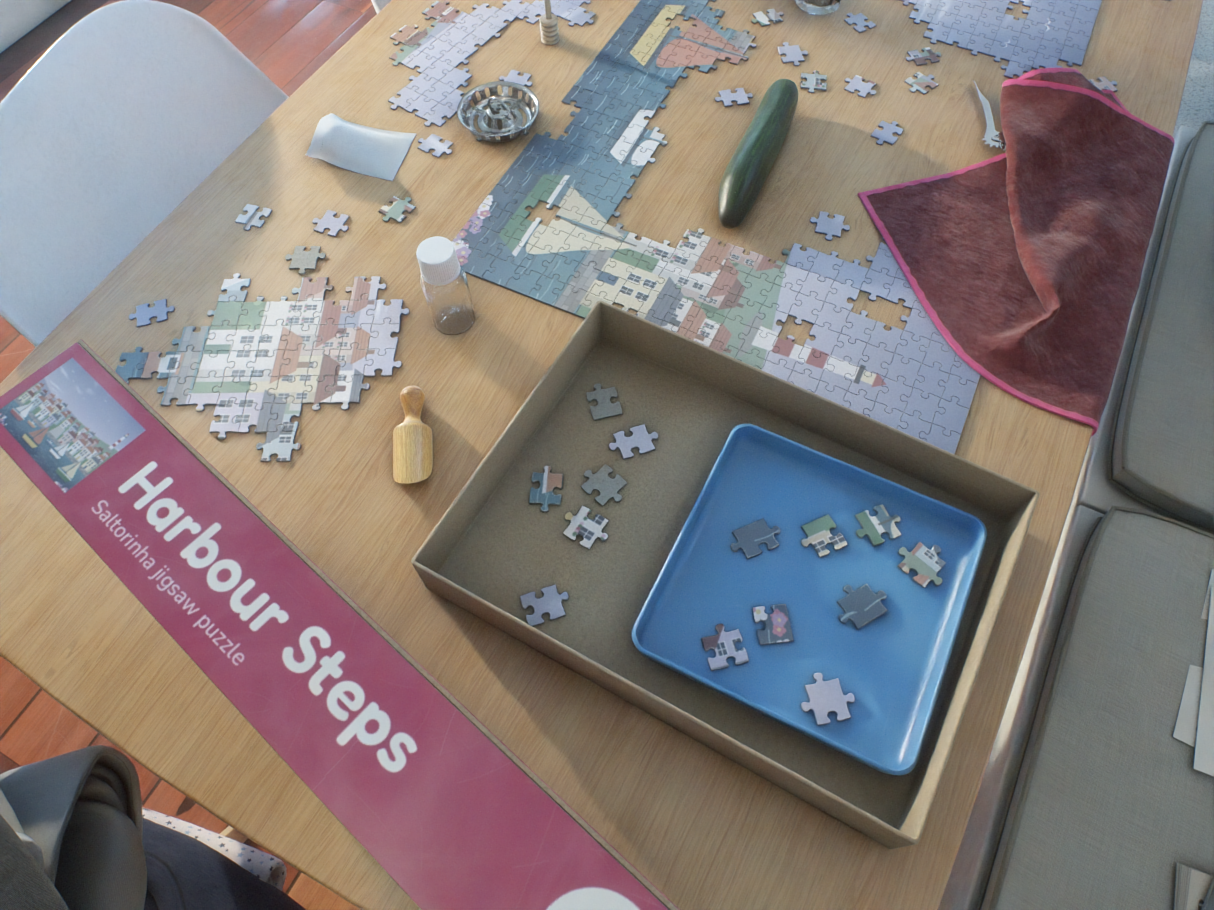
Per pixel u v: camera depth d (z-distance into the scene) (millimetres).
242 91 978
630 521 621
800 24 914
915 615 579
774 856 513
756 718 550
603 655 572
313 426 668
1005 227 758
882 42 897
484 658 575
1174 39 897
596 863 268
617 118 839
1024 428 659
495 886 265
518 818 275
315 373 691
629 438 652
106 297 736
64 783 575
